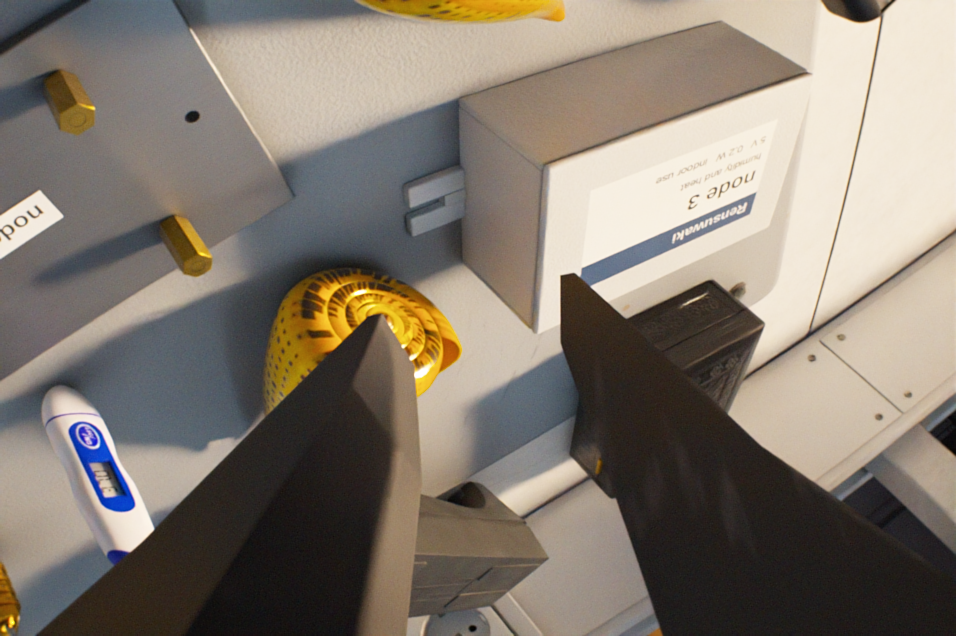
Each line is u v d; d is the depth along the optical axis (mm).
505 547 416
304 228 279
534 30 268
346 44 236
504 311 375
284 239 278
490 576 415
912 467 563
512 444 473
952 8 399
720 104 271
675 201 295
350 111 255
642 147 263
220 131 226
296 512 69
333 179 271
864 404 570
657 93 275
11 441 272
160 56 200
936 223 608
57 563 334
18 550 314
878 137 454
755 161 304
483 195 291
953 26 413
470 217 309
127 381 284
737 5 309
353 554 77
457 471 462
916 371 577
